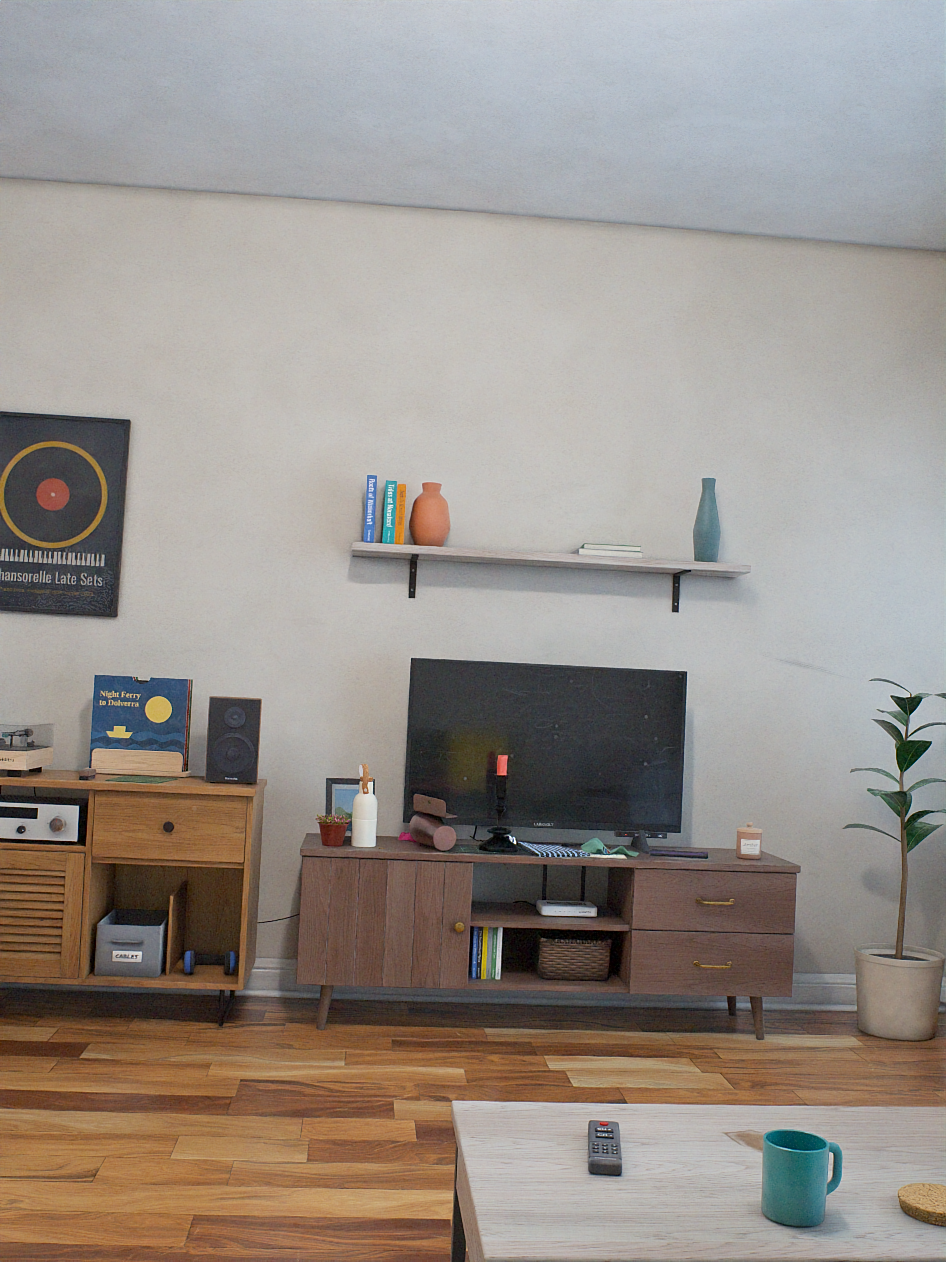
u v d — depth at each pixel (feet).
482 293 14.835
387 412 14.673
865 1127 6.178
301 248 14.676
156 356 14.474
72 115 12.730
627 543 14.844
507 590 14.696
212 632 14.383
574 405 14.867
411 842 13.696
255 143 13.239
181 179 14.273
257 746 13.198
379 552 14.077
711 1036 13.321
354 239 14.734
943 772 15.046
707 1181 5.384
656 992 13.020
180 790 12.612
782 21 10.367
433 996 14.336
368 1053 12.110
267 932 14.280
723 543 14.944
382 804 14.458
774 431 15.062
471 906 13.876
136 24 10.891
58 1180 8.601
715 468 14.978
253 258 14.622
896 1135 6.073
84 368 14.397
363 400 14.655
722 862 13.176
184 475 14.438
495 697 13.925
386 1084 11.165
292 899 14.321
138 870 13.940
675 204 14.348
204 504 14.443
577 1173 5.416
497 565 14.700
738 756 14.840
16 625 14.199
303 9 10.545
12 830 12.583
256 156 13.566
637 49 10.952
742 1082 11.700
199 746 14.311
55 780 12.514
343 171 13.868
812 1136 5.141
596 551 14.212
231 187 14.448
